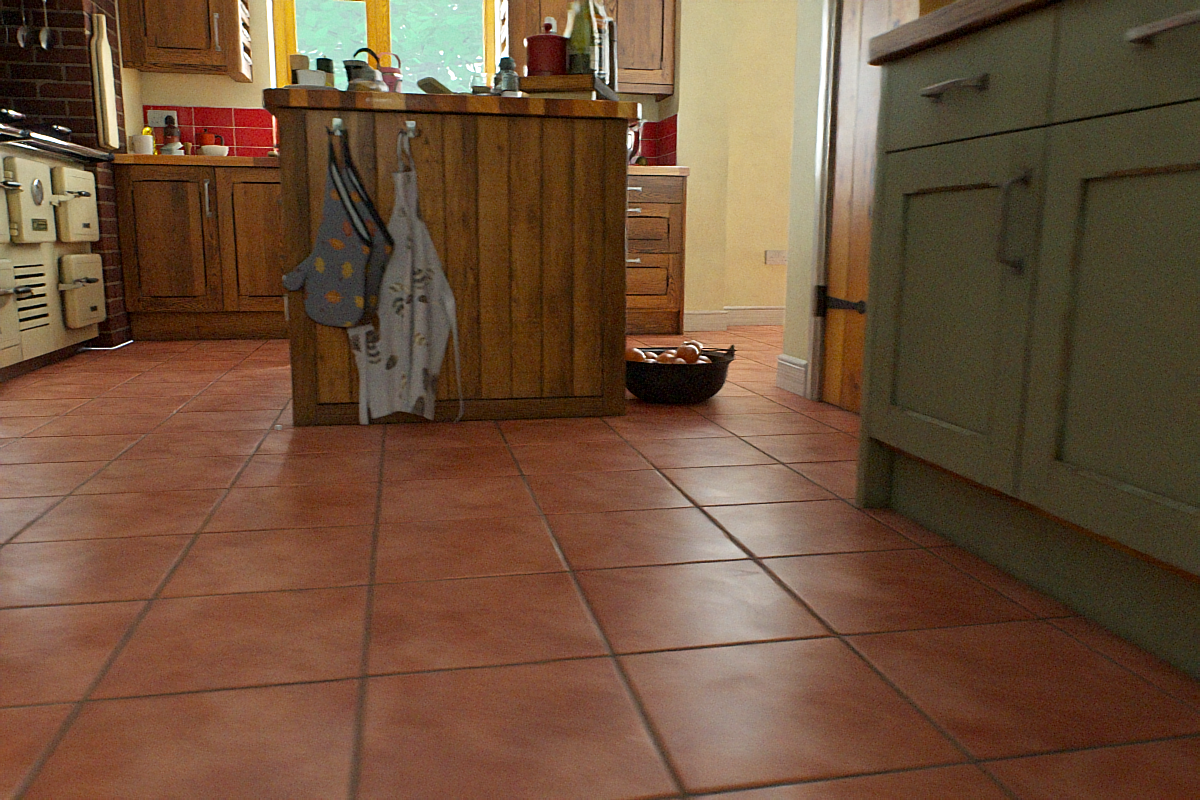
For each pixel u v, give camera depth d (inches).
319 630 50.02
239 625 50.58
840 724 40.69
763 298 229.15
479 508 72.75
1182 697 43.37
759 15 216.66
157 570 58.74
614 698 42.88
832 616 52.37
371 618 51.67
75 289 153.58
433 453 91.13
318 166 99.44
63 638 48.80
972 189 58.72
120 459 87.74
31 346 140.43
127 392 124.92
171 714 41.14
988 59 56.17
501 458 89.30
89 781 36.05
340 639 48.93
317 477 81.77
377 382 104.51
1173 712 41.96
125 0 182.20
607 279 107.85
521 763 37.52
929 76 62.45
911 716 41.42
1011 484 55.22
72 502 73.50
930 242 63.57
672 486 79.64
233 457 88.83
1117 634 50.19
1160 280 44.35
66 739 39.03
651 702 42.50
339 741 39.05
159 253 181.01
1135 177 45.66
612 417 110.13
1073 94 49.19
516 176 103.87
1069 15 49.30
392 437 98.21
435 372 105.48
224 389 128.04
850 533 67.24
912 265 65.90
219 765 37.22
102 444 93.96
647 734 39.79
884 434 69.78
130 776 36.41
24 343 137.89
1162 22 41.53
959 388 60.74
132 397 121.14
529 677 44.86
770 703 42.49
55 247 151.36
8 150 134.31
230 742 38.91
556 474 83.35
